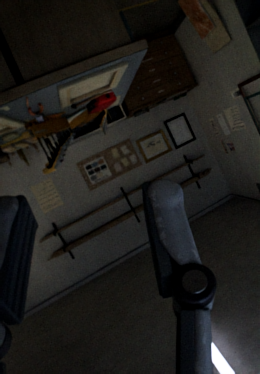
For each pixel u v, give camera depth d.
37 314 3.772
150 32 4.014
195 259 0.089
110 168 4.382
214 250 3.616
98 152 4.315
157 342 2.360
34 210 3.908
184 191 4.907
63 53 1.130
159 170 4.727
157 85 4.067
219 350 2.034
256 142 3.716
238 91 3.501
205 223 4.614
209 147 5.101
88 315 3.231
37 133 1.491
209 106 4.383
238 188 4.924
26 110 1.243
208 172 4.886
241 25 2.874
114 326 2.822
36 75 1.086
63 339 2.915
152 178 4.677
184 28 3.903
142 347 2.362
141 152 4.583
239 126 3.887
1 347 0.069
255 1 2.368
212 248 3.690
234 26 2.975
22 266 0.081
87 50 1.172
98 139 4.315
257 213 4.163
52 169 1.524
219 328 2.261
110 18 1.210
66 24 1.131
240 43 3.030
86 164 4.226
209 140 5.012
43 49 1.095
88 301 3.582
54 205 4.029
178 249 0.088
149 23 3.651
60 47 1.124
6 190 3.745
